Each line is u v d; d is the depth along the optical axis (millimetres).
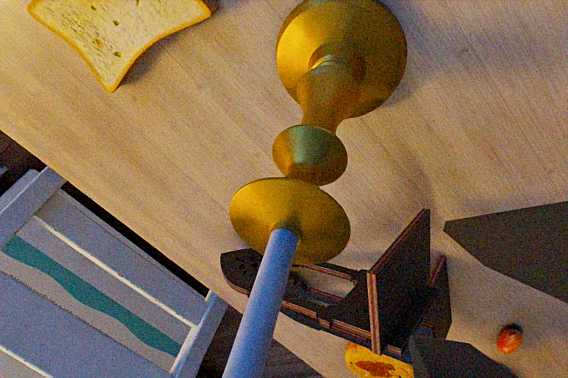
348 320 320
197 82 322
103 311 1558
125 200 442
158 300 660
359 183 353
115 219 1782
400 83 285
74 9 287
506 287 399
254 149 354
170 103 341
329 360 583
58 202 598
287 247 155
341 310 332
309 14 255
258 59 297
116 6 278
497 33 250
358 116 296
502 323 438
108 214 1768
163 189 416
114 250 635
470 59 264
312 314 337
